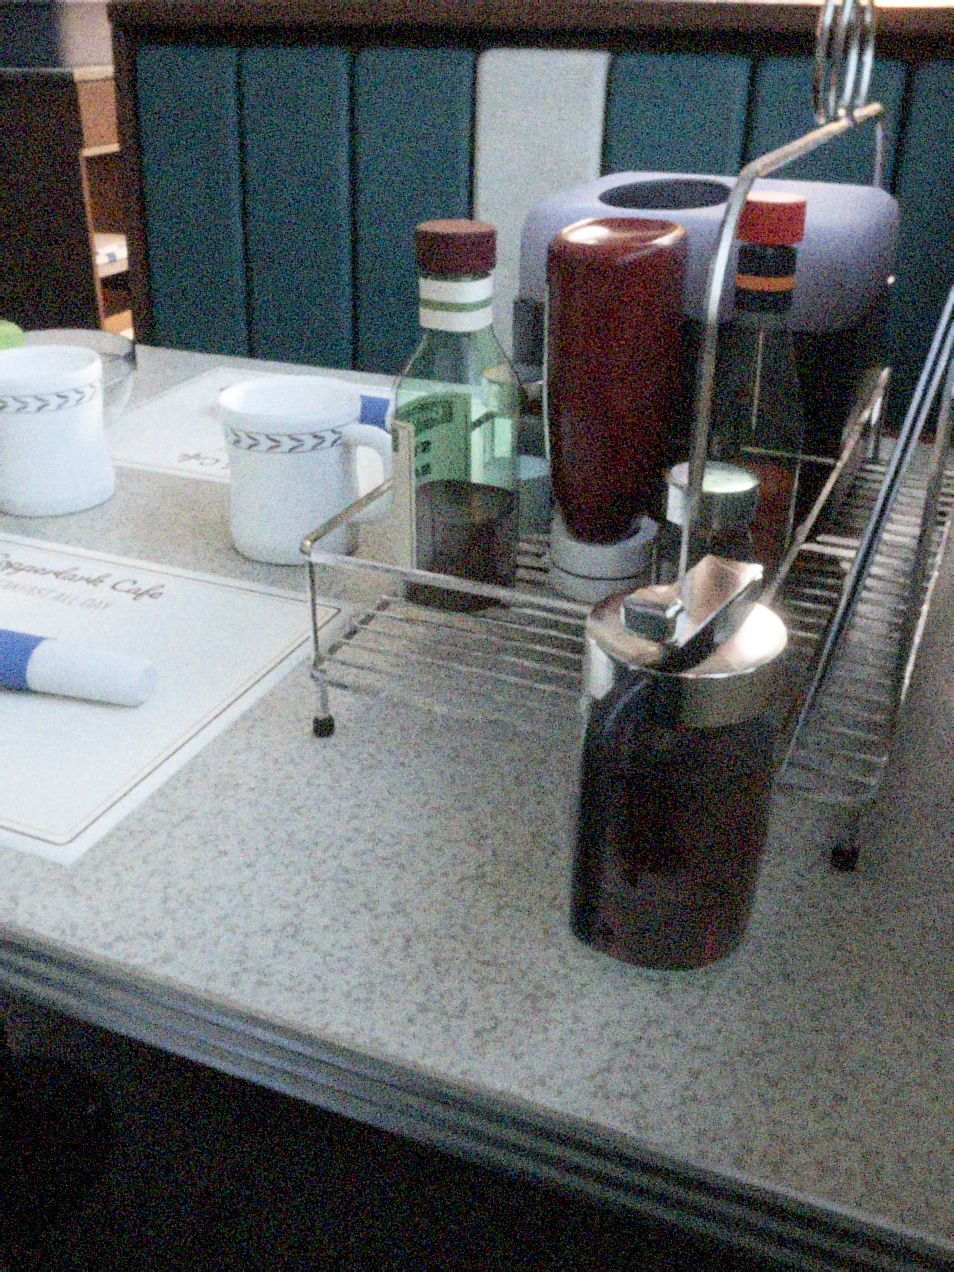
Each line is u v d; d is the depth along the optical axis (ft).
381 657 2.058
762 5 3.976
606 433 1.770
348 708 1.911
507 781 1.736
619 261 1.653
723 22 4.040
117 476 2.823
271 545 2.360
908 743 1.824
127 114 5.076
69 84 9.597
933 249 4.081
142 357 3.745
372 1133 4.179
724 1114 1.218
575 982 1.383
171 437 3.066
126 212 5.247
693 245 1.991
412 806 1.682
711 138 4.228
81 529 2.545
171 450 2.979
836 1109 1.223
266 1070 1.369
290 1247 3.790
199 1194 3.958
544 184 4.517
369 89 4.644
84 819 1.651
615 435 1.772
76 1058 4.467
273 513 2.335
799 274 1.940
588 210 2.063
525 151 4.499
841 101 1.807
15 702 1.922
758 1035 1.312
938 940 1.443
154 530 2.540
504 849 1.598
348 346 5.107
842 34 1.628
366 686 1.745
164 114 5.024
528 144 4.485
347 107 4.731
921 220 4.063
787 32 3.986
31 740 1.825
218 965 1.405
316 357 5.167
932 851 1.594
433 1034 1.313
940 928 1.462
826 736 1.841
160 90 4.991
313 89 4.731
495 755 1.795
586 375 1.736
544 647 1.828
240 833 1.627
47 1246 3.784
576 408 1.764
